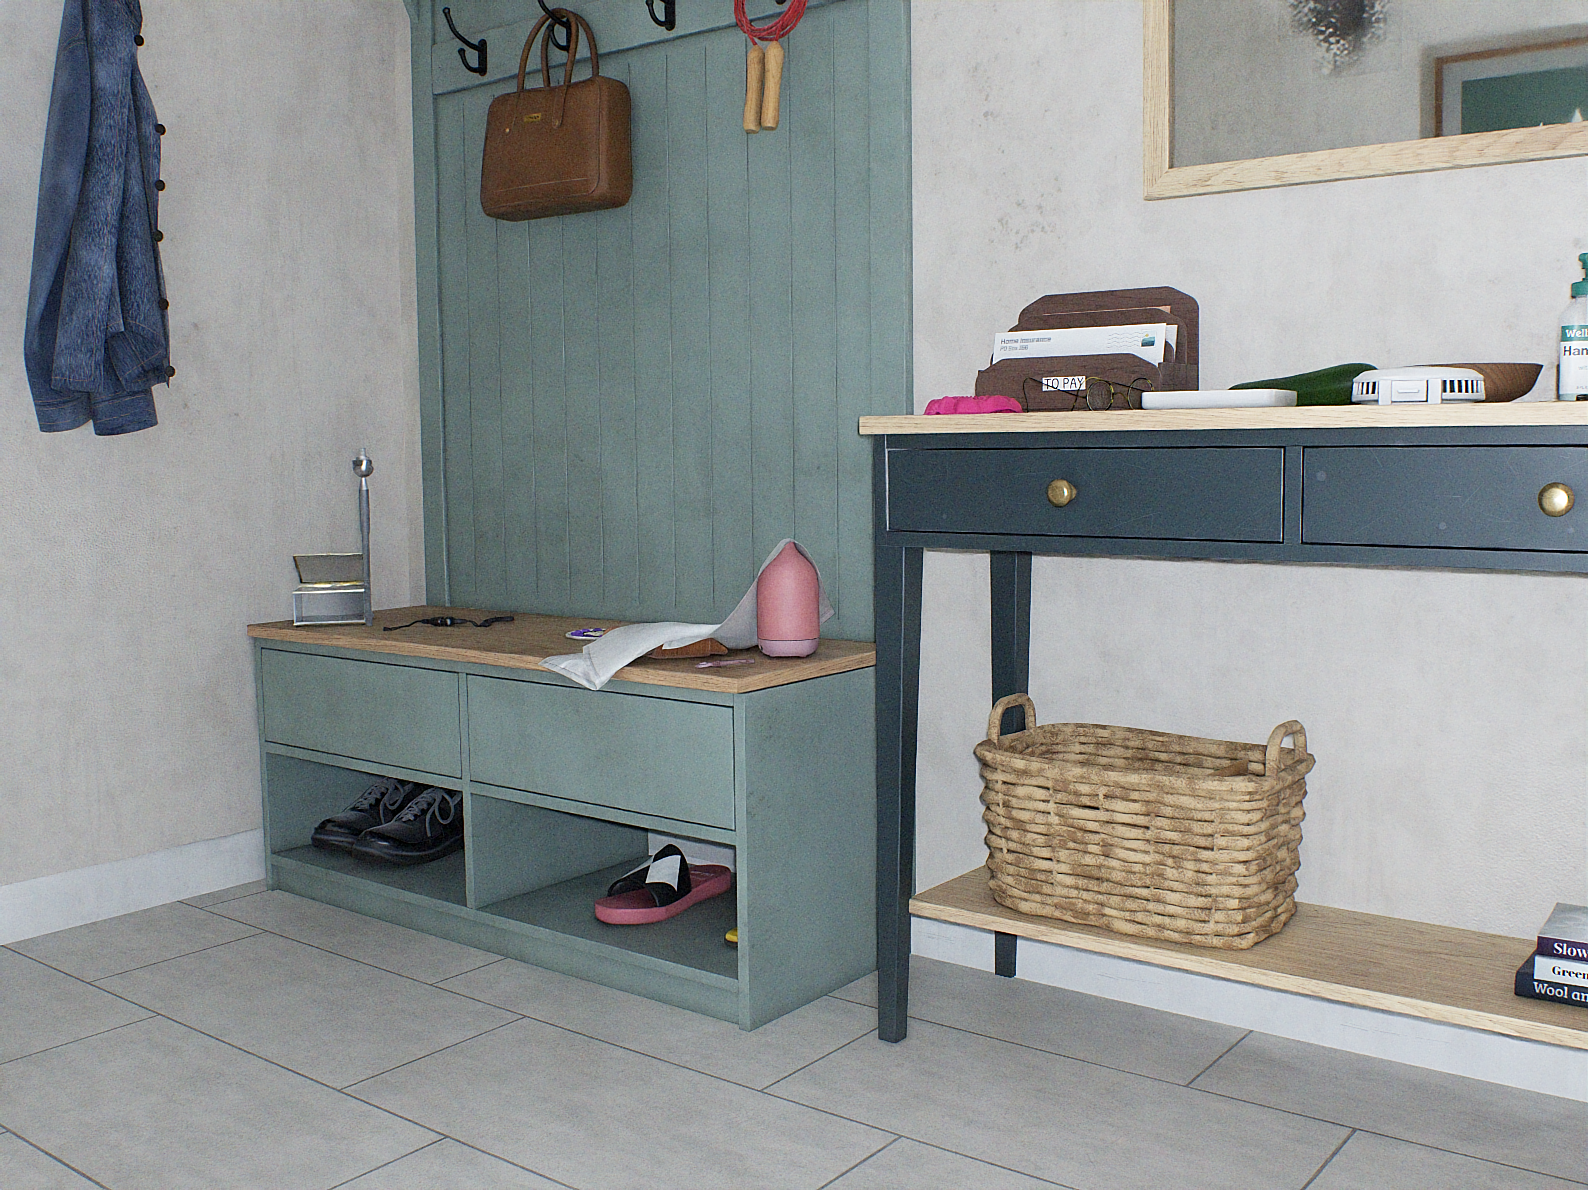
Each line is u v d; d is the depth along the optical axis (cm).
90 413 240.8
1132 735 199.3
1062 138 205.0
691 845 255.7
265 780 263.1
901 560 187.4
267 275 269.2
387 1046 194.9
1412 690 182.5
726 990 202.4
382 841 253.4
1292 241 187.1
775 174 233.3
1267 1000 195.3
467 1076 185.3
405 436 294.7
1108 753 201.1
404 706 237.5
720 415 243.8
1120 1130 168.5
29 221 234.8
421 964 226.4
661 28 242.6
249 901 258.7
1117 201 200.9
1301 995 192.5
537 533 272.0
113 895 249.9
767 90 223.3
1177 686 201.2
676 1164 161.9
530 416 270.7
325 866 255.6
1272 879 174.5
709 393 244.5
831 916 212.4
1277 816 173.9
